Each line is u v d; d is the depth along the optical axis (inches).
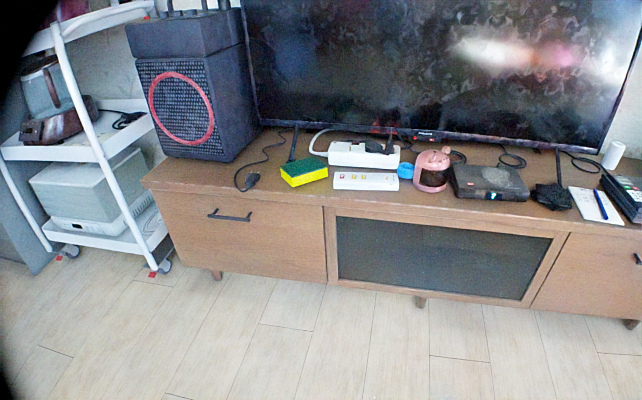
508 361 37.10
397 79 31.96
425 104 33.09
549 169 35.41
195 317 41.21
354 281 38.40
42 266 46.51
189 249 39.13
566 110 30.98
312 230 34.13
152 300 43.02
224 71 30.72
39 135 34.27
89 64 41.81
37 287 43.72
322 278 38.73
